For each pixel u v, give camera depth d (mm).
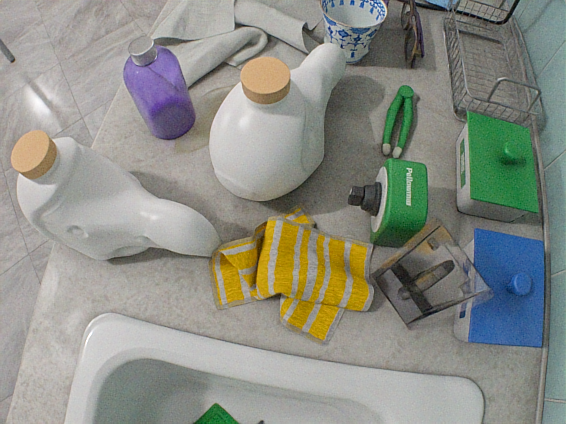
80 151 308
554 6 408
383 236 362
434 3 538
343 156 437
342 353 355
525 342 303
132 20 1751
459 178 410
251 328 365
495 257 336
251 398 441
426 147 443
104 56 1655
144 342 348
